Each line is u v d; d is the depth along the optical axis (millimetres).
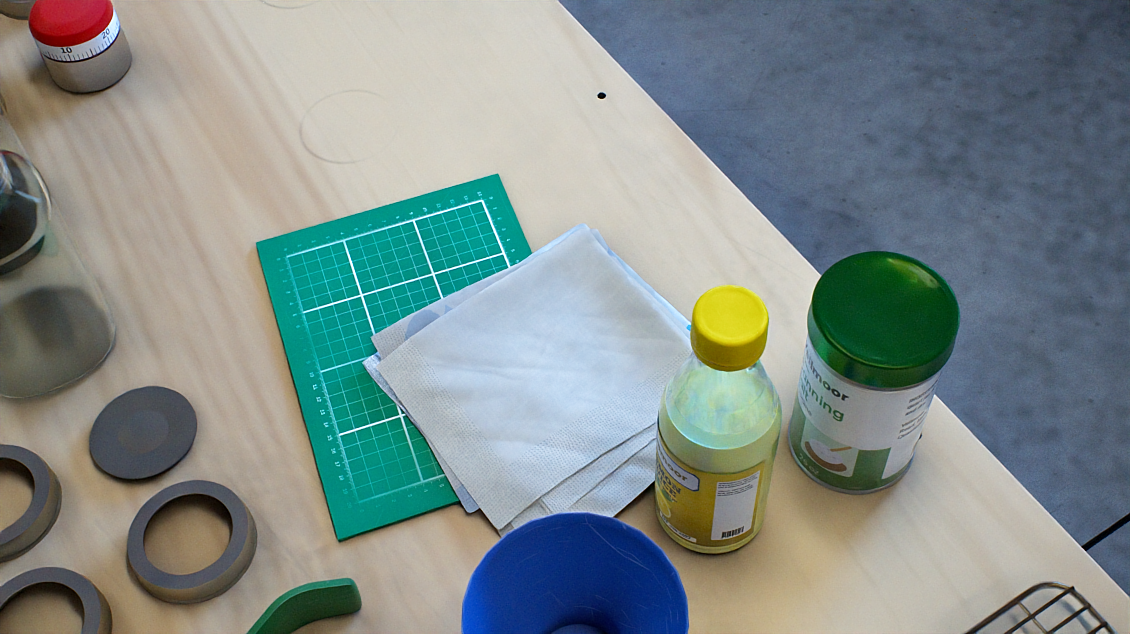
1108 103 2163
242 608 805
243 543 810
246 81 1054
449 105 1031
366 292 929
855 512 825
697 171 984
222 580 803
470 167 995
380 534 829
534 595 761
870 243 2022
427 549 822
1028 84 2193
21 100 1051
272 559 822
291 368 896
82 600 794
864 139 2139
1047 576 797
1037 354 1901
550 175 987
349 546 825
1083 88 2183
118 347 915
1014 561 803
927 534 815
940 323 735
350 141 1014
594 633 786
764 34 2281
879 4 2311
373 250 950
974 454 845
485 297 892
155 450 861
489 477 833
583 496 827
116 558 827
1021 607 771
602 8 2332
